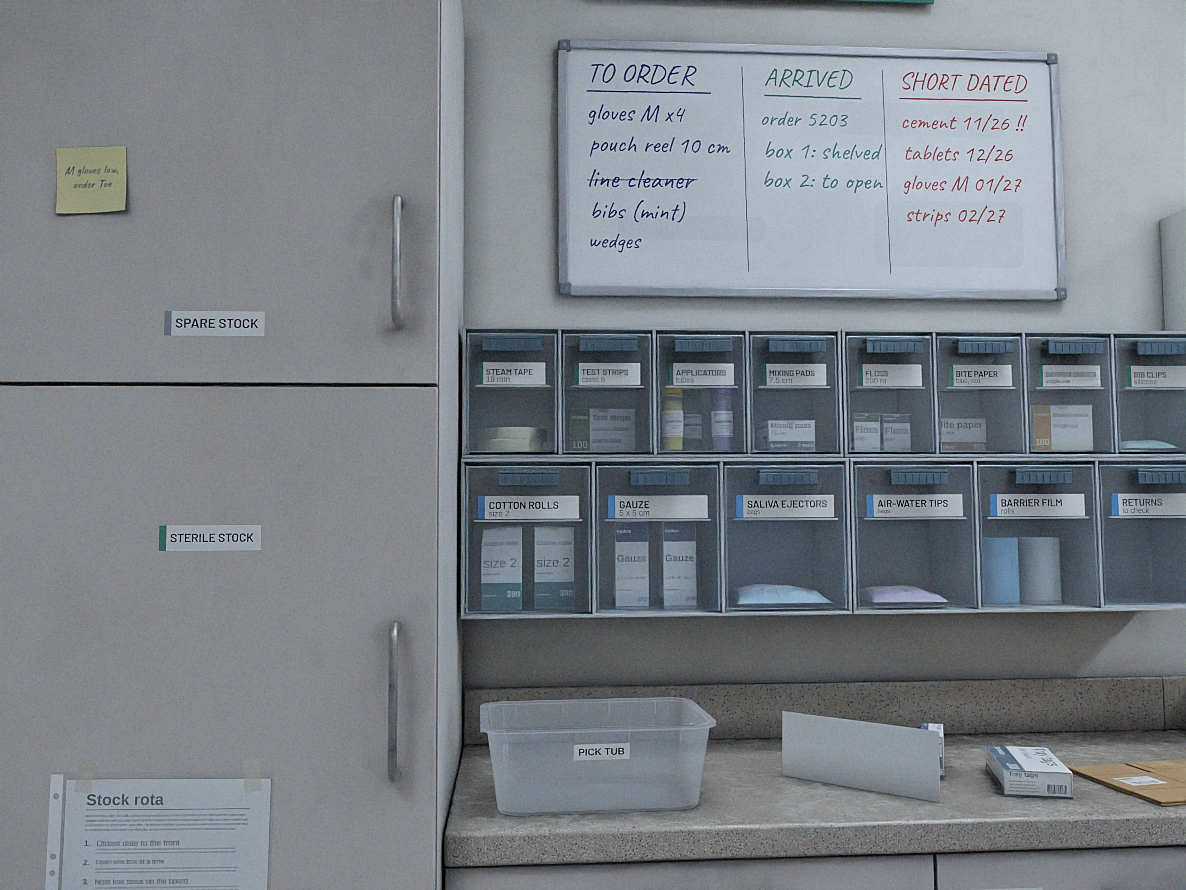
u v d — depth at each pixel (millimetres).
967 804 1337
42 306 1158
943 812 1301
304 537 1160
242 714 1142
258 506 1159
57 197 1166
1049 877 1289
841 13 1864
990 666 1797
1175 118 1896
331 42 1204
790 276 1811
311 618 1155
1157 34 1905
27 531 1139
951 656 1793
